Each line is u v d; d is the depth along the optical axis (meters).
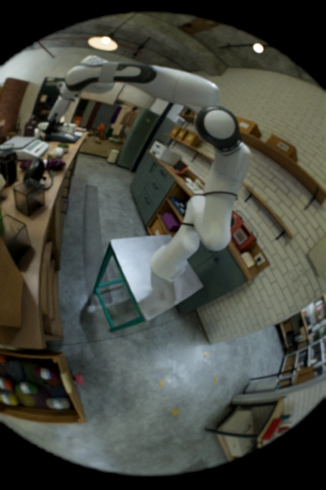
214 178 0.328
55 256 0.813
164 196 1.578
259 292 0.896
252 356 1.272
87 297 1.031
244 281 0.771
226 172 0.290
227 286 0.882
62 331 0.682
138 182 2.195
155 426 0.375
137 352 0.901
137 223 2.021
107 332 0.917
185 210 1.545
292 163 0.475
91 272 1.200
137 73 0.126
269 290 0.816
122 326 0.674
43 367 0.330
